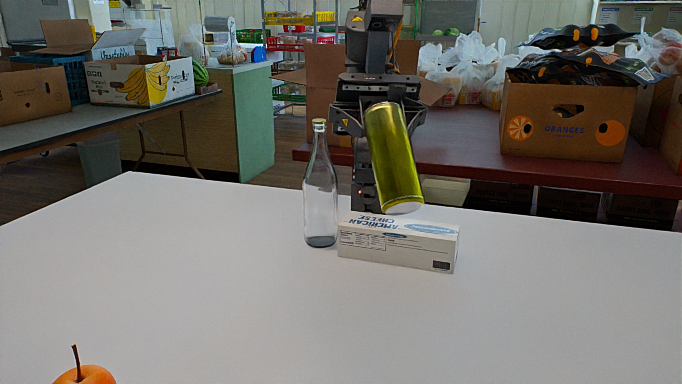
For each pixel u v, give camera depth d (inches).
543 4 266.71
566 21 266.02
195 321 30.14
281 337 28.70
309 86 76.20
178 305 31.73
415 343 28.24
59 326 29.72
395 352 27.50
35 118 100.17
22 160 175.37
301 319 30.33
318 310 31.23
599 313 31.13
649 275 35.53
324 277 34.99
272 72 216.18
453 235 35.28
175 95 119.55
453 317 30.60
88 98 117.09
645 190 62.85
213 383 25.25
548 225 43.41
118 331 29.24
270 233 41.69
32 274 35.37
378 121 24.70
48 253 38.31
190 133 151.83
